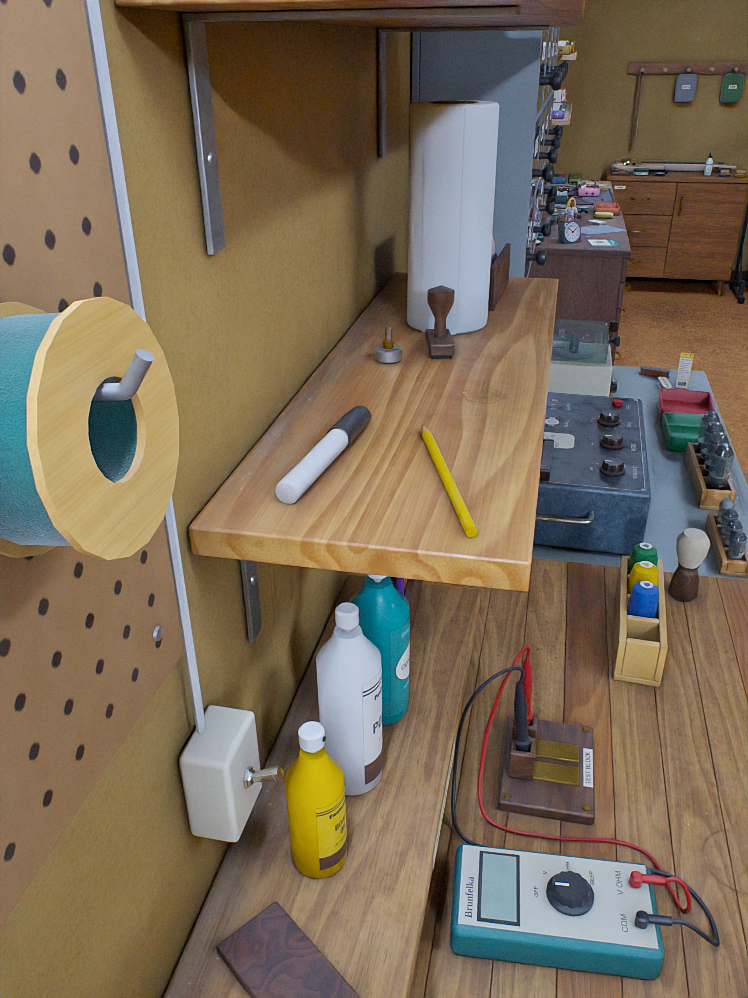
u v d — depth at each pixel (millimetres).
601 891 675
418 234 760
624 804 798
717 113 5527
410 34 985
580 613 1066
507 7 385
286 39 573
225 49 476
